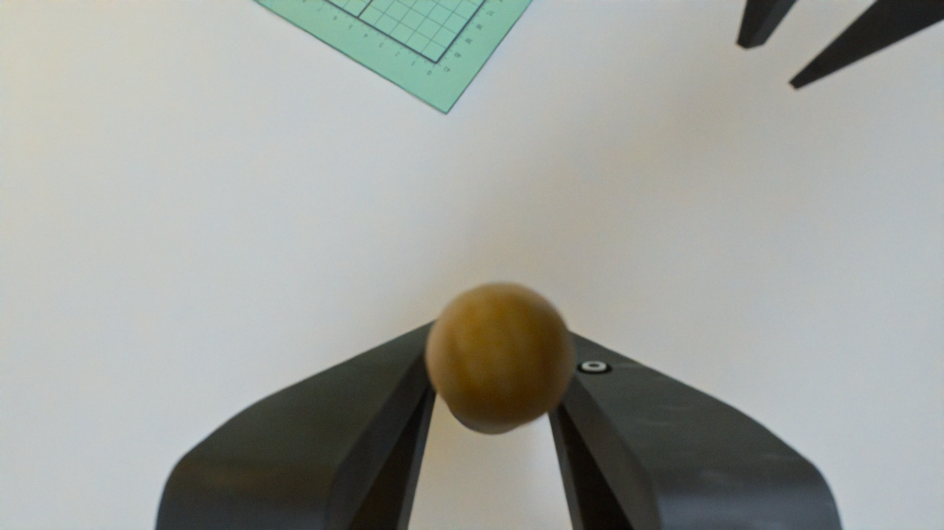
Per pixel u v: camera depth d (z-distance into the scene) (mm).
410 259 294
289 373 280
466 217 299
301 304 289
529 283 289
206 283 294
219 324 288
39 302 293
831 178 299
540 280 289
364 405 91
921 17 62
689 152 305
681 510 68
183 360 284
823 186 298
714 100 312
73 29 336
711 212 296
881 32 65
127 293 293
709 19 326
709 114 310
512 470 266
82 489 269
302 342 284
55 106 323
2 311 293
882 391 270
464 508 262
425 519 261
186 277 295
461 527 260
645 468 72
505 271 291
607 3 330
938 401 269
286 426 83
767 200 297
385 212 301
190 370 282
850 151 302
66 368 284
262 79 324
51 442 275
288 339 285
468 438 270
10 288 296
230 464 73
